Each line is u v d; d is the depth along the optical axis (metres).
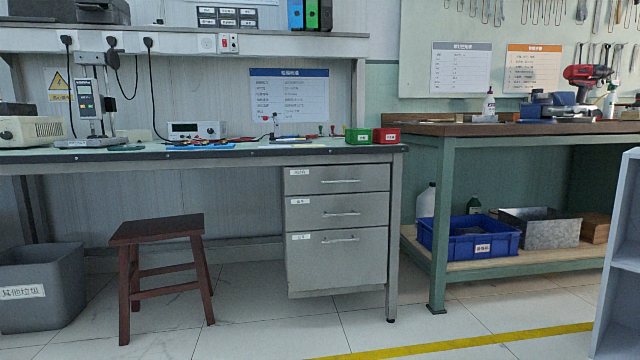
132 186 1.741
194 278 1.732
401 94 1.854
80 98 1.192
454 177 2.049
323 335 1.264
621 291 1.265
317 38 1.503
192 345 1.217
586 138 1.366
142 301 1.518
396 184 1.217
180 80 1.682
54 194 1.686
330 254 1.227
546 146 2.117
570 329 1.281
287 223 1.176
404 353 1.161
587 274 1.723
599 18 1.949
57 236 1.727
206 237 1.860
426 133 1.345
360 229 1.228
